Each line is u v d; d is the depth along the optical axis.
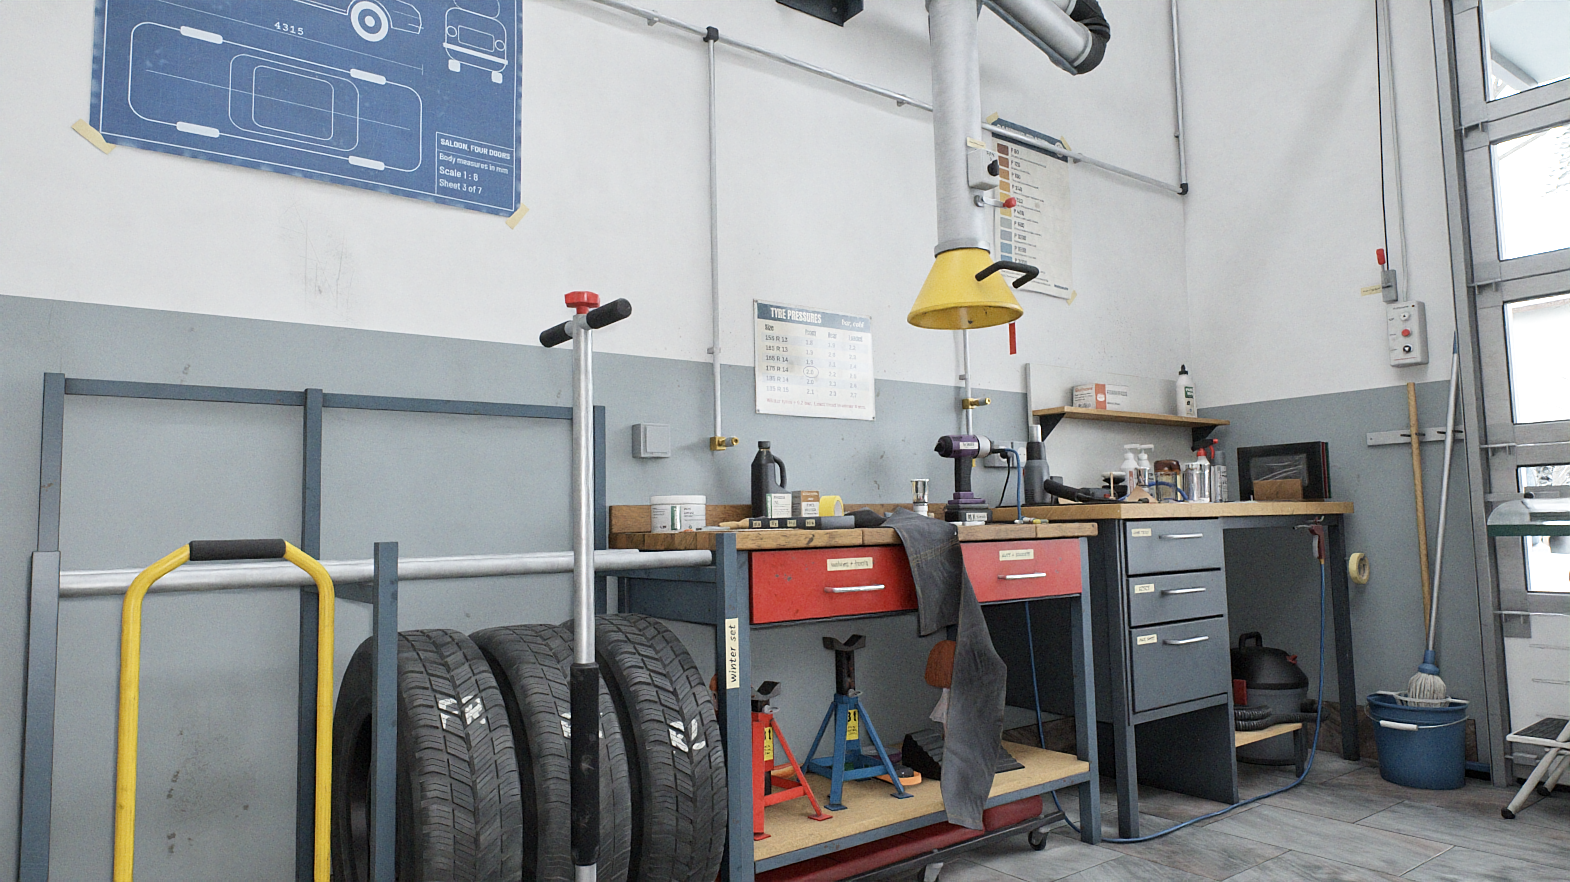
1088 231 3.670
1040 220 3.488
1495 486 3.119
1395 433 3.390
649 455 2.424
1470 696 3.201
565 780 1.608
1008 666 2.977
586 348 1.529
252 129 1.983
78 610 1.760
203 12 1.950
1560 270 3.001
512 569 1.719
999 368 3.307
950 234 2.526
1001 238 3.359
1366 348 3.488
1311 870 2.368
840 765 2.270
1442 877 2.305
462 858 1.488
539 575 2.282
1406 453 3.374
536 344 2.323
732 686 1.865
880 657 2.888
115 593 1.380
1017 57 3.498
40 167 1.778
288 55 2.039
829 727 2.755
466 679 1.628
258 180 1.992
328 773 1.468
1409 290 3.383
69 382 1.758
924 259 3.132
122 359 1.830
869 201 3.008
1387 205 3.447
